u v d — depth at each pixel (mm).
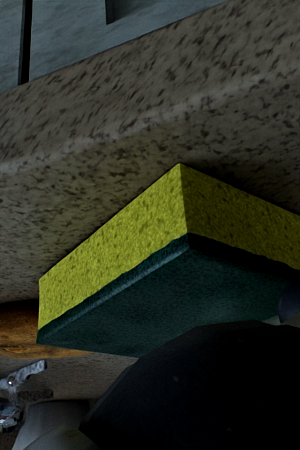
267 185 158
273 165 148
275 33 119
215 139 134
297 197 167
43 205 158
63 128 136
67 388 468
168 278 143
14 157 139
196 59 126
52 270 197
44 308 194
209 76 122
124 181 149
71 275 181
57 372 397
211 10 132
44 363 349
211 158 142
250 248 144
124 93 132
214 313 173
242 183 156
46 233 175
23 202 155
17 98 150
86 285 170
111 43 182
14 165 139
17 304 236
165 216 139
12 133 144
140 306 162
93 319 171
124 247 155
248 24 124
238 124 129
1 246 182
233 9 128
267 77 116
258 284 151
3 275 207
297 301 122
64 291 182
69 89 142
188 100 122
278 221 162
